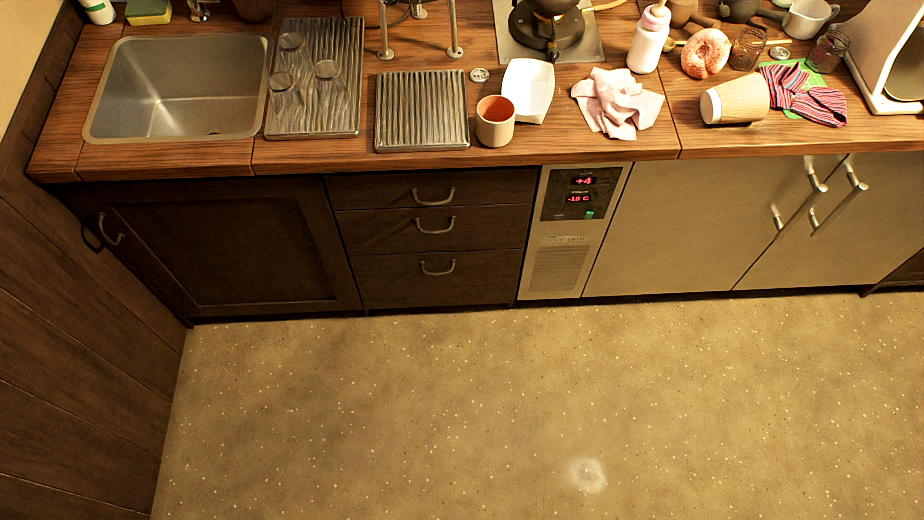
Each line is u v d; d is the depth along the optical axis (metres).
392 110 1.311
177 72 1.508
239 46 1.452
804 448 1.788
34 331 1.236
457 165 1.276
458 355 1.926
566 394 1.864
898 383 1.893
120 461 1.532
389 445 1.780
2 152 1.165
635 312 2.010
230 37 1.429
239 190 1.341
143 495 1.638
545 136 1.281
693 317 2.002
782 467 1.759
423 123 1.272
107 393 1.489
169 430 1.796
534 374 1.896
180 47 1.445
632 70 1.375
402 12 1.482
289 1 1.499
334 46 1.413
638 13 1.488
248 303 1.841
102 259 1.491
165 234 1.491
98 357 1.457
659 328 1.981
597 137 1.281
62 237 1.338
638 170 1.358
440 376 1.890
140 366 1.653
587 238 1.604
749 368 1.913
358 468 1.746
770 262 1.784
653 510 1.696
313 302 1.846
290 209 1.428
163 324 1.796
